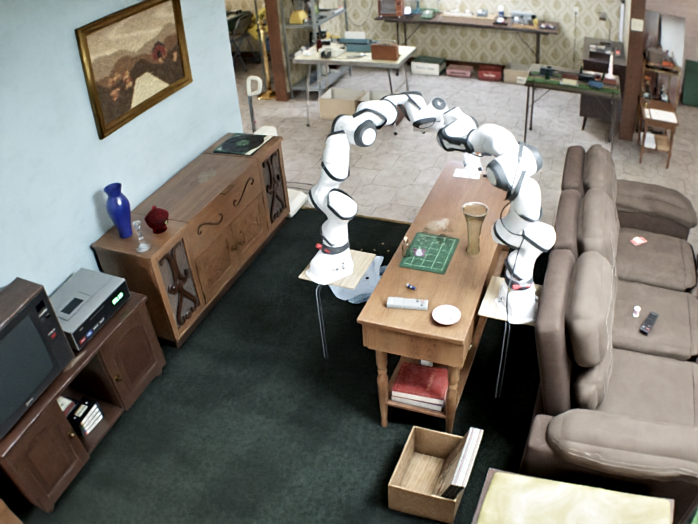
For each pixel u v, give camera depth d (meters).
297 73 6.893
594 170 2.892
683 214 3.278
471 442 2.456
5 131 2.509
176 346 3.493
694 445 1.870
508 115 6.053
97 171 3.201
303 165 5.360
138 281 3.240
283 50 6.475
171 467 2.787
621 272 3.085
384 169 5.185
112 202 3.091
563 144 5.430
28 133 2.655
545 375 2.203
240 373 3.314
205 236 3.542
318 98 6.769
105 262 3.272
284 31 6.357
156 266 3.140
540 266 3.913
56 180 2.910
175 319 3.405
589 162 2.993
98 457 2.836
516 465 2.665
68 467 2.600
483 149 2.194
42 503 2.416
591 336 2.036
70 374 2.568
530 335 3.386
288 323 3.638
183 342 3.544
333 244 2.668
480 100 6.438
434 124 2.781
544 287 2.283
